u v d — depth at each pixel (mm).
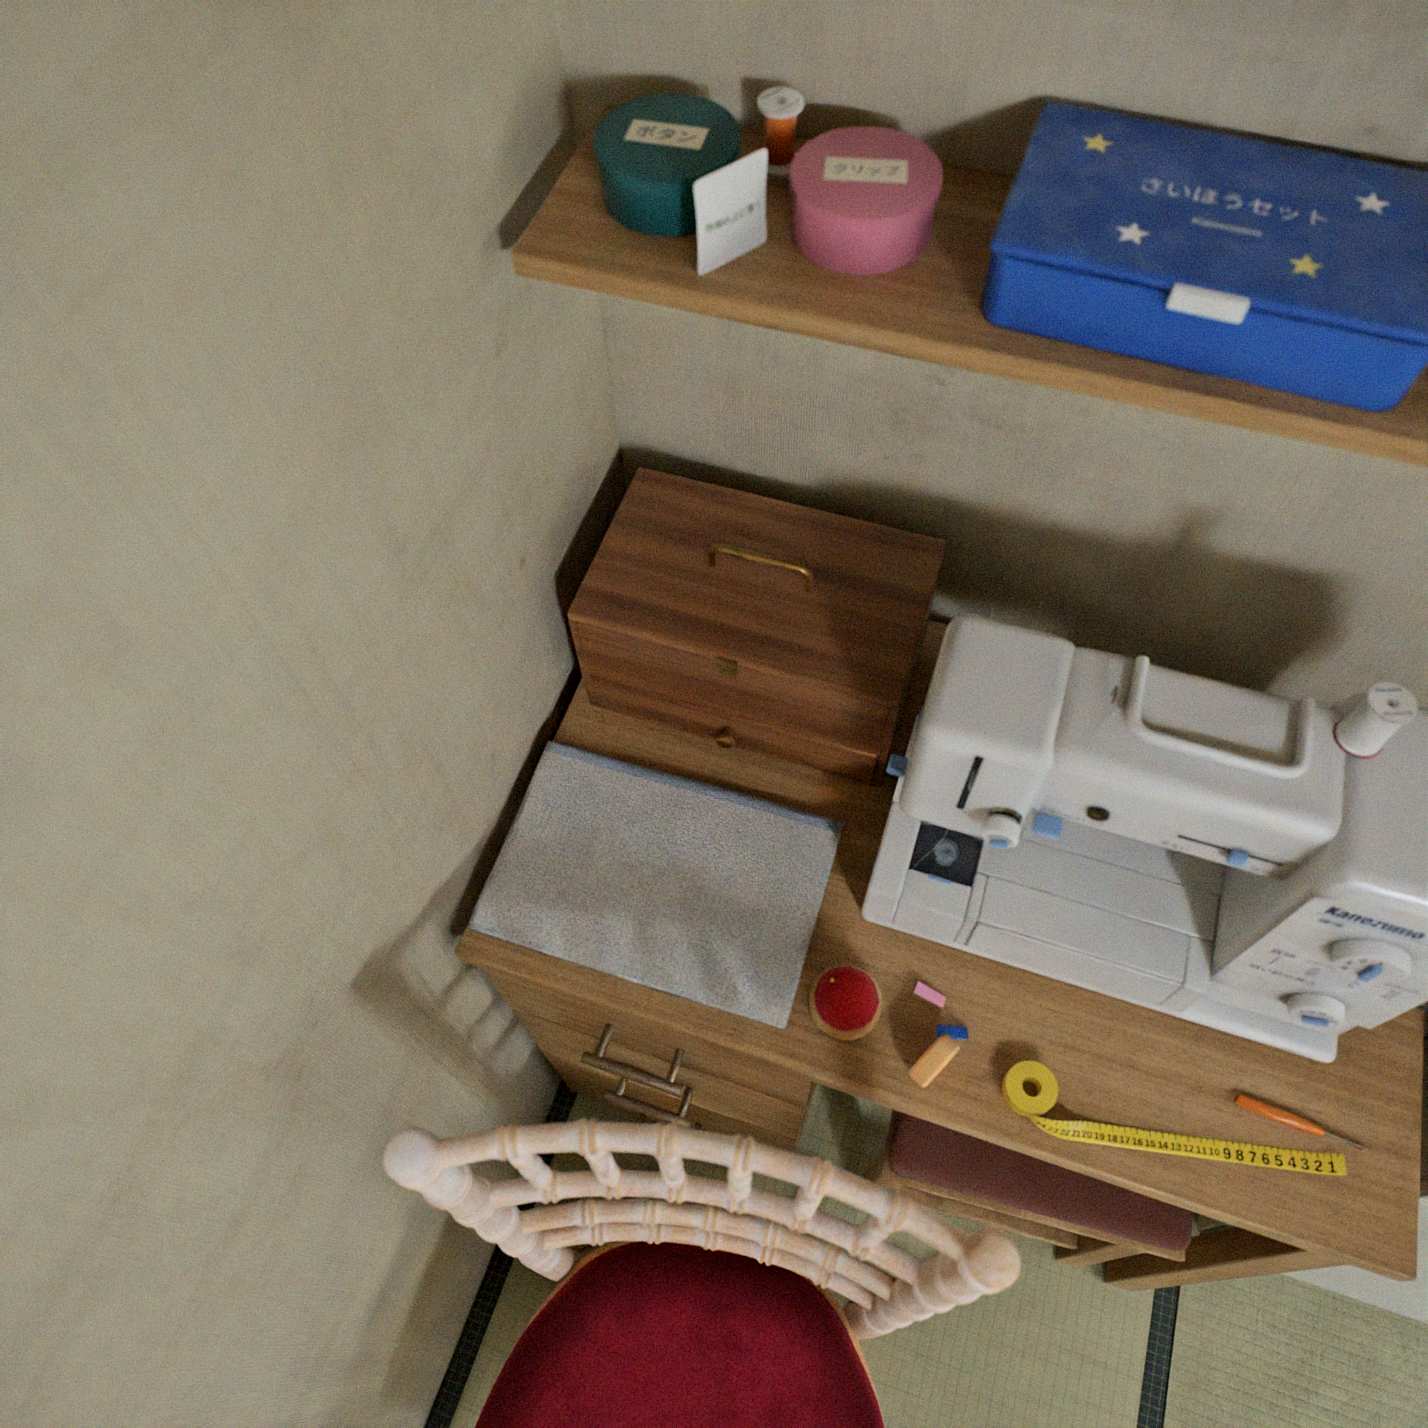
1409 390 622
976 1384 1396
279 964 731
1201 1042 920
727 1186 817
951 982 952
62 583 467
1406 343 571
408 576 757
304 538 627
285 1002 752
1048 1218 1124
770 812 1026
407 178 628
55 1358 610
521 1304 1458
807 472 1044
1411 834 696
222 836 629
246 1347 838
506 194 743
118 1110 604
